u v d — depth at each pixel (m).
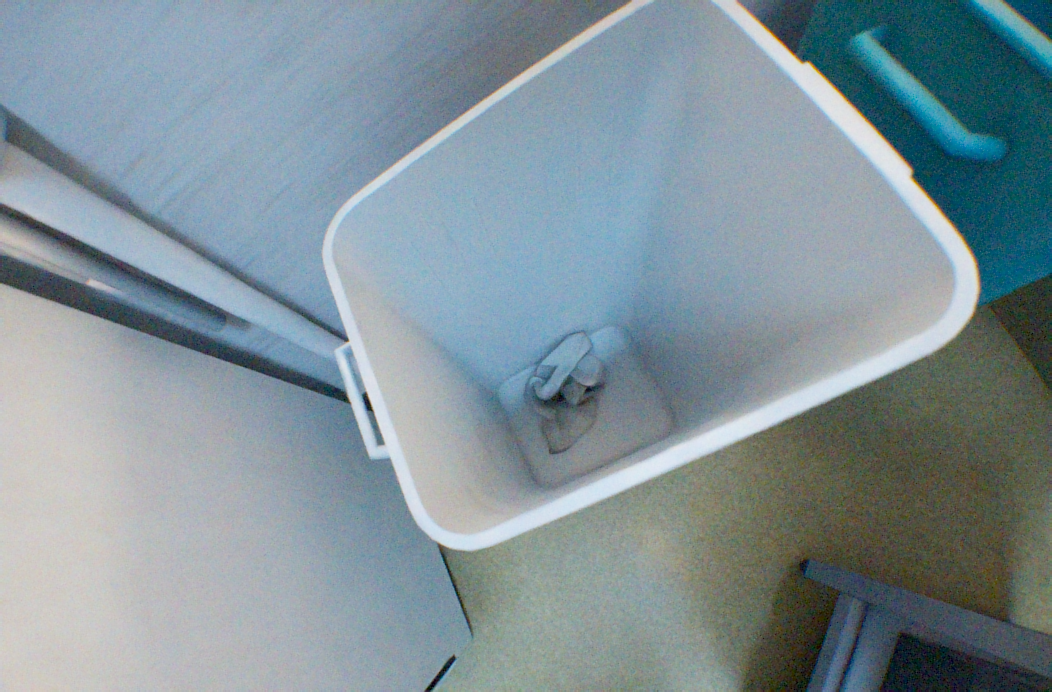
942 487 0.500
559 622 0.660
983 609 0.468
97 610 0.219
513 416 0.692
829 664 0.427
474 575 0.720
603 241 0.424
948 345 0.513
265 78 0.234
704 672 0.578
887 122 0.226
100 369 0.284
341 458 0.558
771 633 0.554
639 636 0.615
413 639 0.519
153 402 0.317
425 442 0.275
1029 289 0.439
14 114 0.191
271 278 0.392
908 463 0.517
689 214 0.324
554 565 0.673
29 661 0.180
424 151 0.251
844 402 0.553
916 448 0.516
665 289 0.435
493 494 0.375
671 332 0.474
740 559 0.579
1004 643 0.250
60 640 0.196
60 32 0.172
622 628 0.625
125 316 0.354
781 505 0.568
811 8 0.324
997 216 0.193
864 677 0.400
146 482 0.283
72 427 0.249
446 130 0.247
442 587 0.670
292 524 0.409
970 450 0.492
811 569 0.519
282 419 0.472
